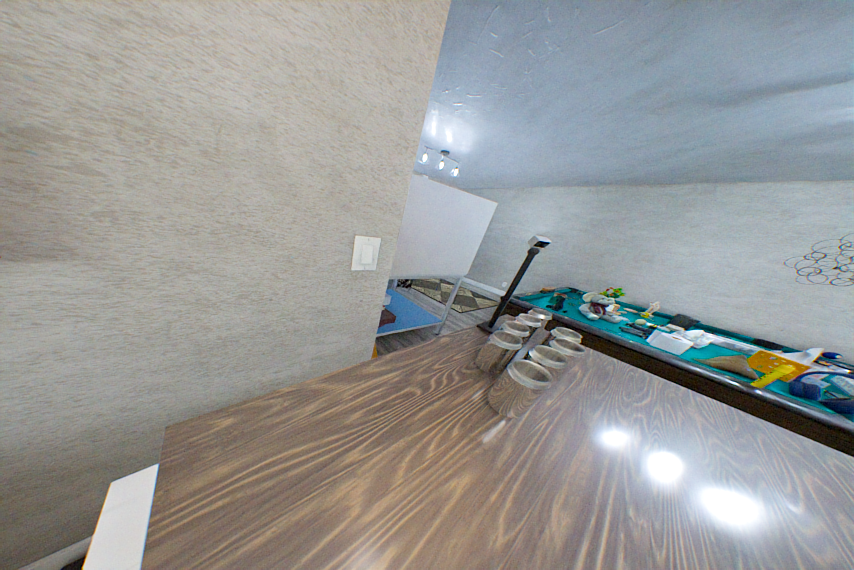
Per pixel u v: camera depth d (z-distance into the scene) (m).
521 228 3.526
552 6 0.794
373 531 0.196
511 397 0.324
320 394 0.331
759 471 0.325
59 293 0.298
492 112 1.528
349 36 0.317
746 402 0.783
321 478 0.228
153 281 0.346
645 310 1.818
